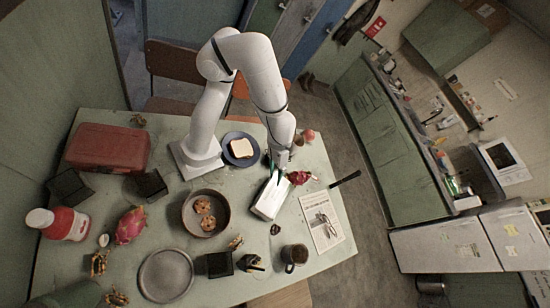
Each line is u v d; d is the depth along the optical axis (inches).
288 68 82.62
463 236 57.31
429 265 66.68
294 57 77.23
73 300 10.25
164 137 26.18
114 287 15.03
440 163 71.41
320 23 63.61
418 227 72.68
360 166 101.39
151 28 55.48
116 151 18.98
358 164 101.22
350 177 34.20
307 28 64.84
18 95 11.65
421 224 76.24
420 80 91.19
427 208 71.35
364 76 101.46
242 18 62.60
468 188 62.44
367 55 99.22
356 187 90.74
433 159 72.97
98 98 27.71
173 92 62.82
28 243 12.73
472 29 60.73
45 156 15.58
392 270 77.04
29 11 11.25
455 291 71.87
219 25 63.14
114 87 34.68
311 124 95.46
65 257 14.32
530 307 49.11
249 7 56.08
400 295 72.24
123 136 20.12
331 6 57.74
